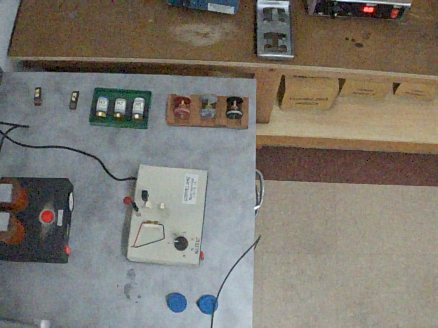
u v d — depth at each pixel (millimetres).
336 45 1423
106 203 1254
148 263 1208
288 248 2137
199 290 1191
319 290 2082
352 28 1445
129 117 1327
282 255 2127
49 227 1158
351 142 2066
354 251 2139
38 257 1135
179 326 1161
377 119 2050
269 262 2116
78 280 1189
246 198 1268
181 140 1314
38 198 1180
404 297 2077
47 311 1161
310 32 1434
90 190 1263
